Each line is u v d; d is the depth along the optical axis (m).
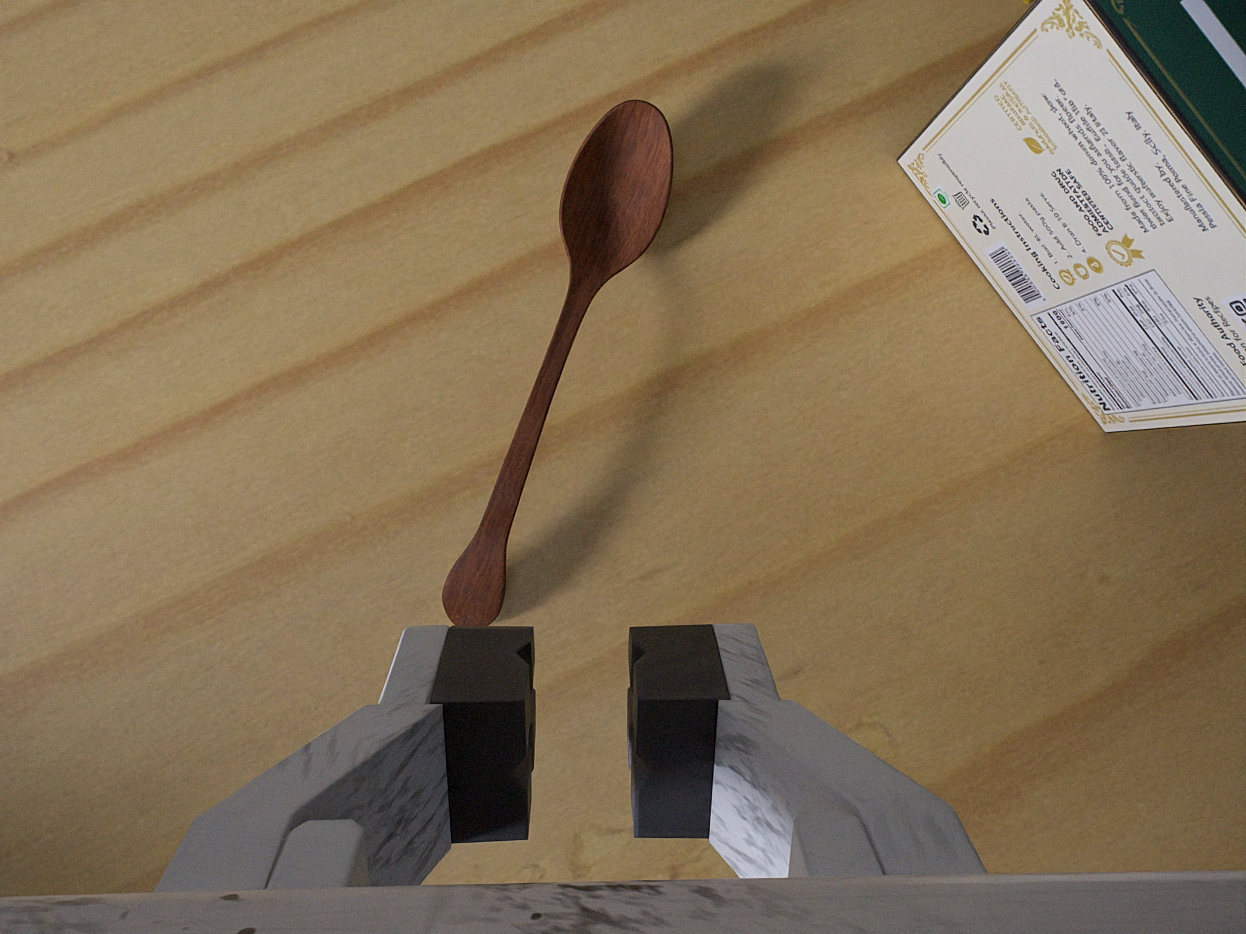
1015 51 0.246
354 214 0.340
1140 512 0.343
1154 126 0.221
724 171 0.342
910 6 0.343
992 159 0.288
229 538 0.339
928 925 0.056
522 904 0.058
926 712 0.342
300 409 0.340
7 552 0.338
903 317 0.342
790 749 0.084
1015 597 0.342
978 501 0.342
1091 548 0.343
